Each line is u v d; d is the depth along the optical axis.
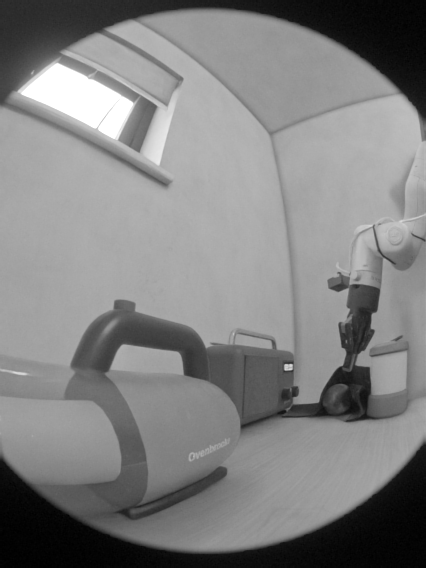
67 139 0.433
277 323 1.007
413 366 0.683
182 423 0.131
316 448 0.236
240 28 0.769
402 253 0.354
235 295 0.809
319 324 1.061
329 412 0.410
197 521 0.098
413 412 0.251
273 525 0.087
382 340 0.828
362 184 1.049
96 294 0.455
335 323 1.008
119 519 0.086
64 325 0.390
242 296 0.840
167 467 0.105
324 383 0.954
